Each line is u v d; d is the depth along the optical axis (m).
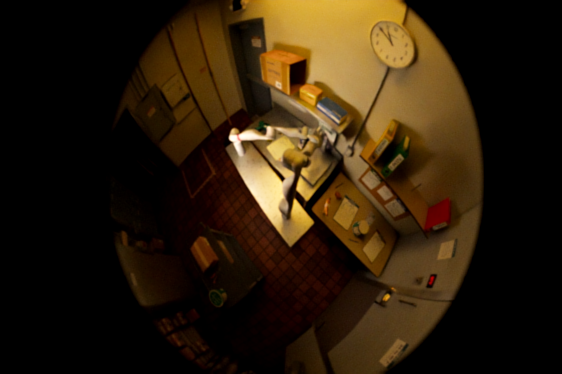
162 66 0.807
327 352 0.691
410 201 0.797
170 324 0.485
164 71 0.906
